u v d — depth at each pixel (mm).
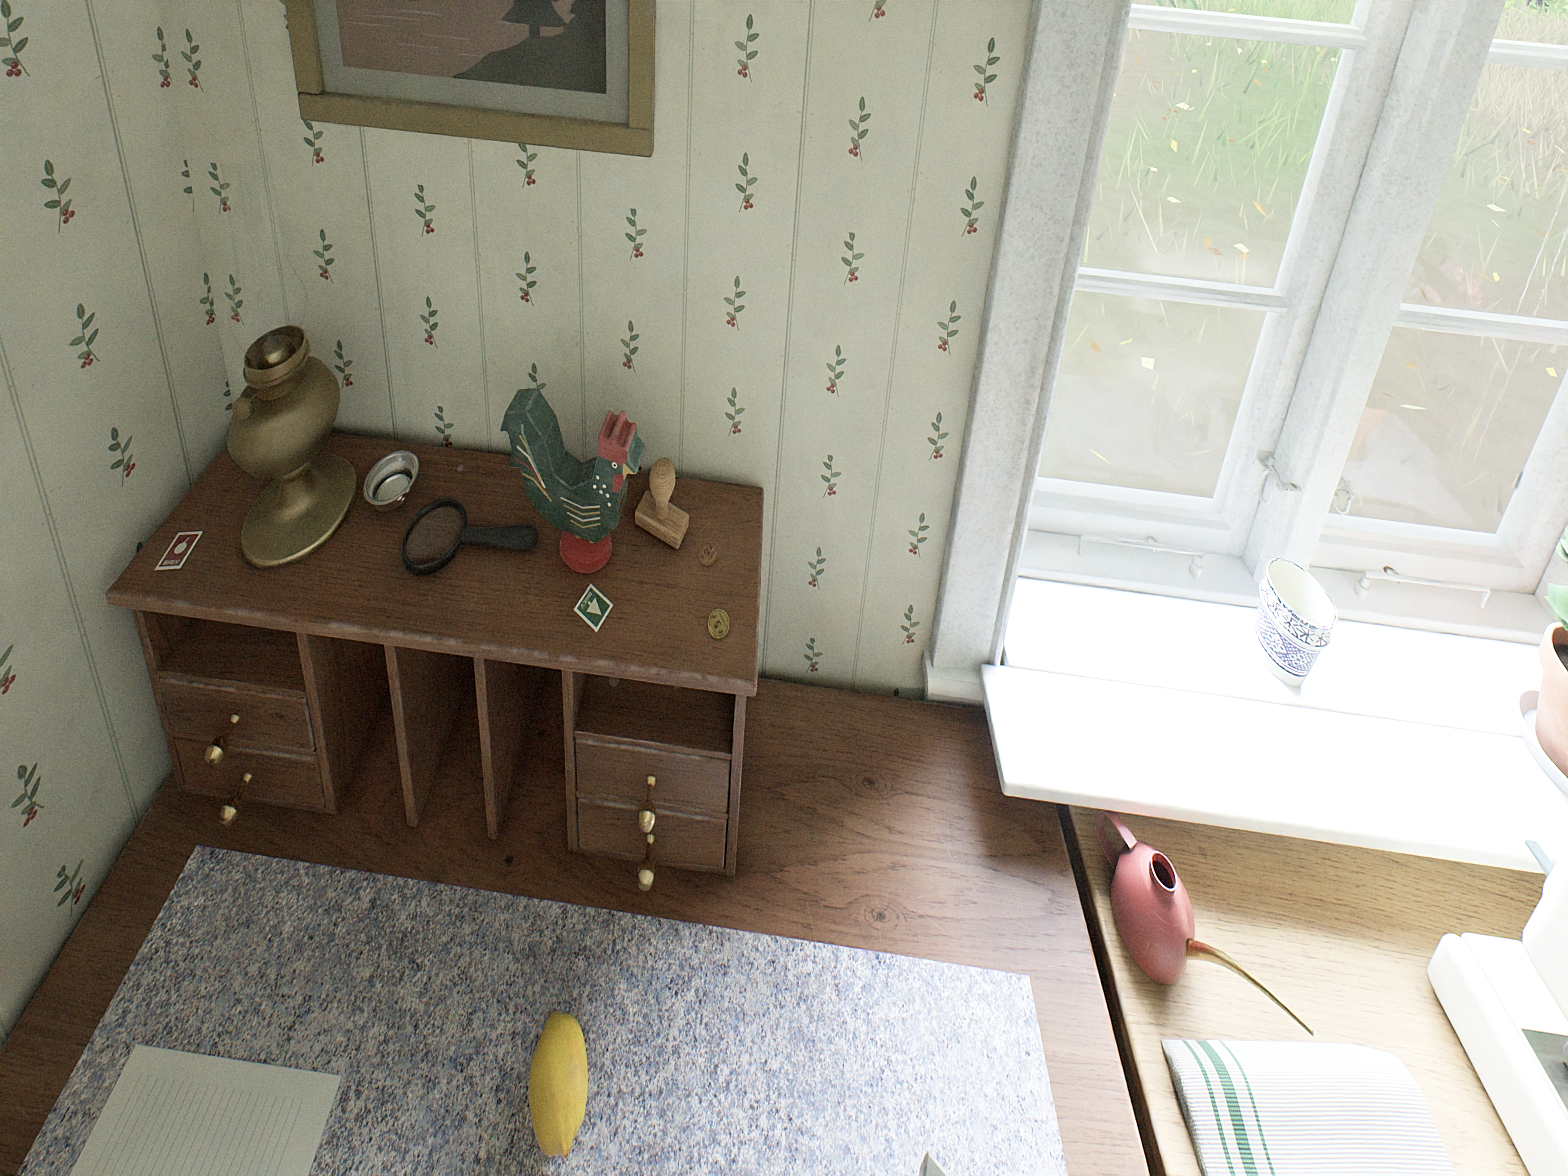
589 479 682
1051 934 705
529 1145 577
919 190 711
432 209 757
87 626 678
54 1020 615
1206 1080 624
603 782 698
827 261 740
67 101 629
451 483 779
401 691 688
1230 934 722
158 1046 607
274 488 744
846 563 850
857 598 864
